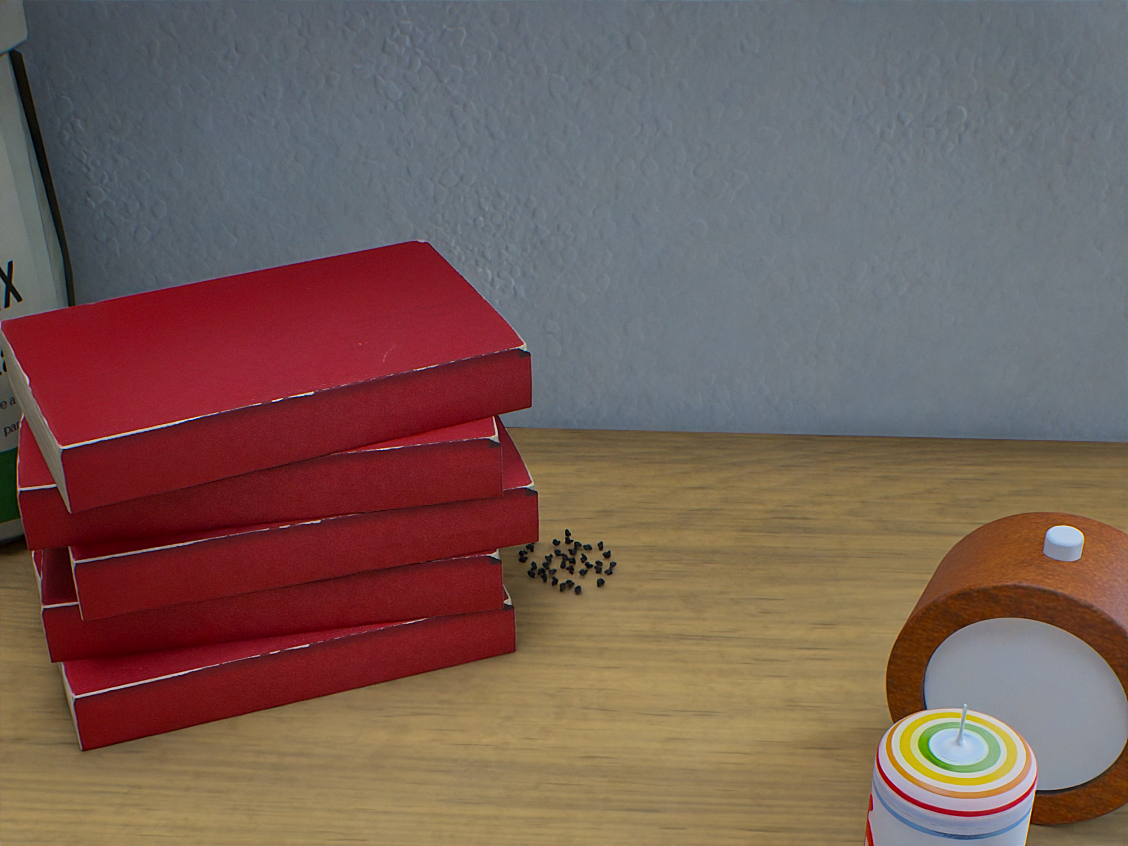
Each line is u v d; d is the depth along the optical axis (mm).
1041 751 662
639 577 808
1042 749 662
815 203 847
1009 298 868
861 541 827
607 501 857
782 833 677
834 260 863
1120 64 799
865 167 835
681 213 855
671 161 840
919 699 669
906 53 803
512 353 696
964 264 859
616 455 890
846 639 770
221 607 720
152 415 659
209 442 664
